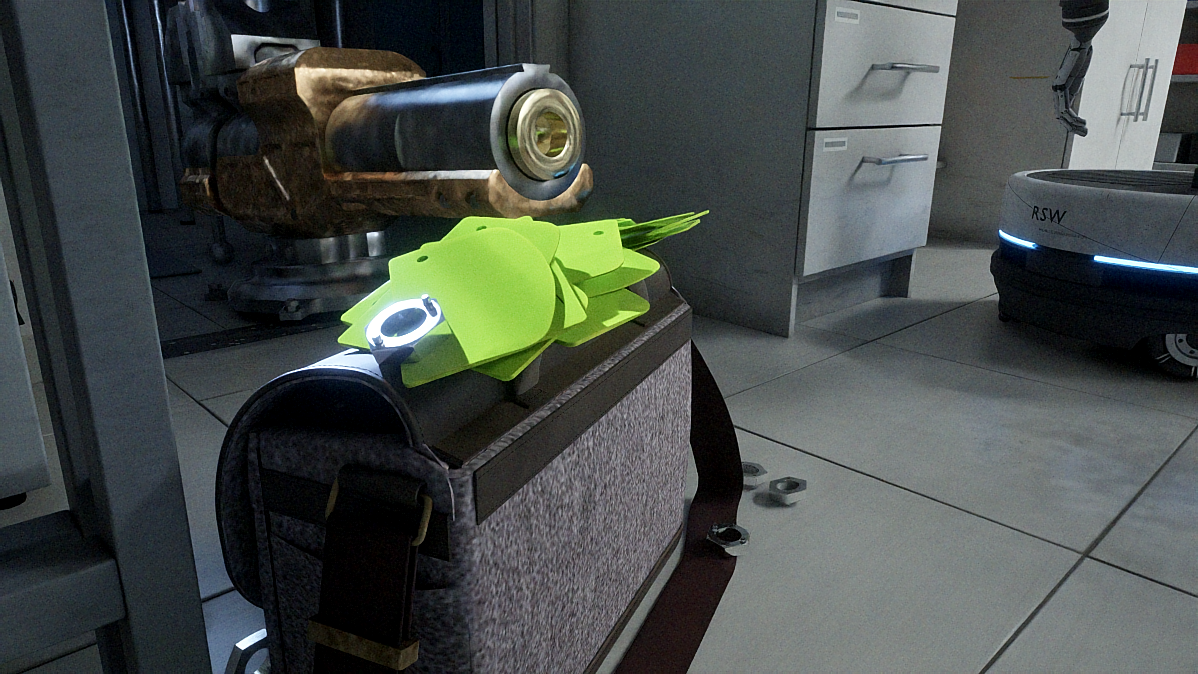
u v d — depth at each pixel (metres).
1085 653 0.576
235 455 0.407
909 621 0.608
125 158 0.310
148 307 0.328
